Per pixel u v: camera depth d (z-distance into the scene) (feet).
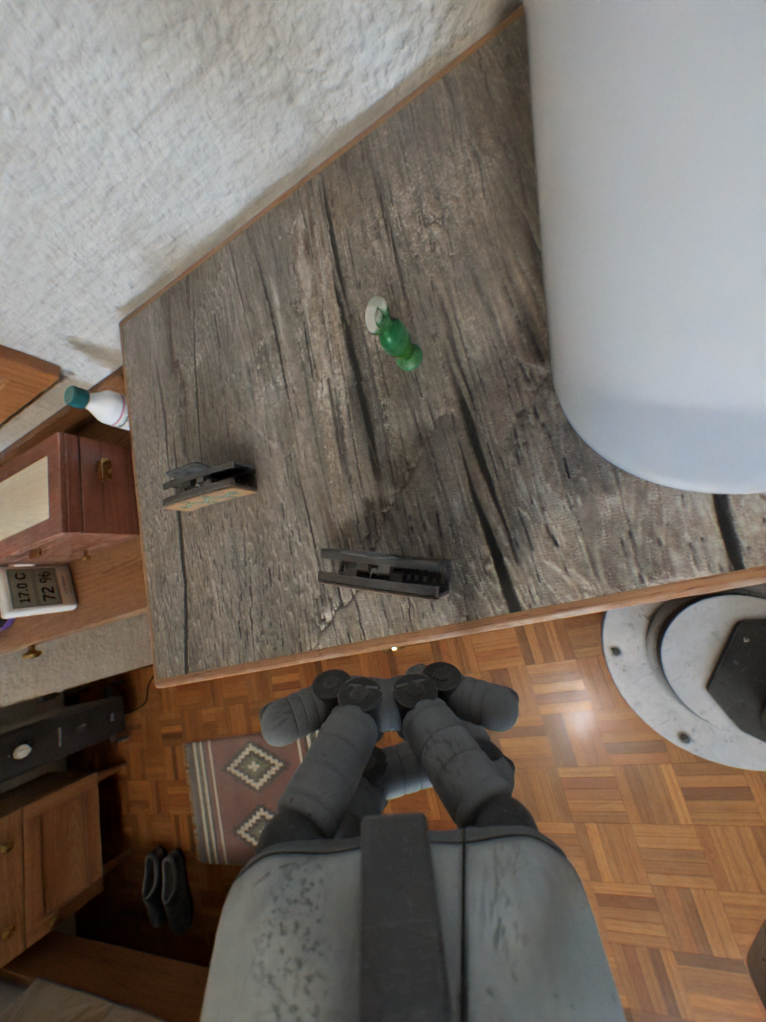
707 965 2.778
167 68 0.999
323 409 1.117
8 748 4.226
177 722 5.282
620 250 0.282
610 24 0.180
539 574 0.827
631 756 3.088
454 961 0.240
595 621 3.287
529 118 0.937
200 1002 3.241
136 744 5.591
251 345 1.269
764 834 2.719
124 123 1.083
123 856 5.262
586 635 3.305
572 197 0.296
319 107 1.151
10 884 4.178
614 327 0.366
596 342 0.421
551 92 0.255
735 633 2.508
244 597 1.175
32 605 2.021
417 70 1.121
